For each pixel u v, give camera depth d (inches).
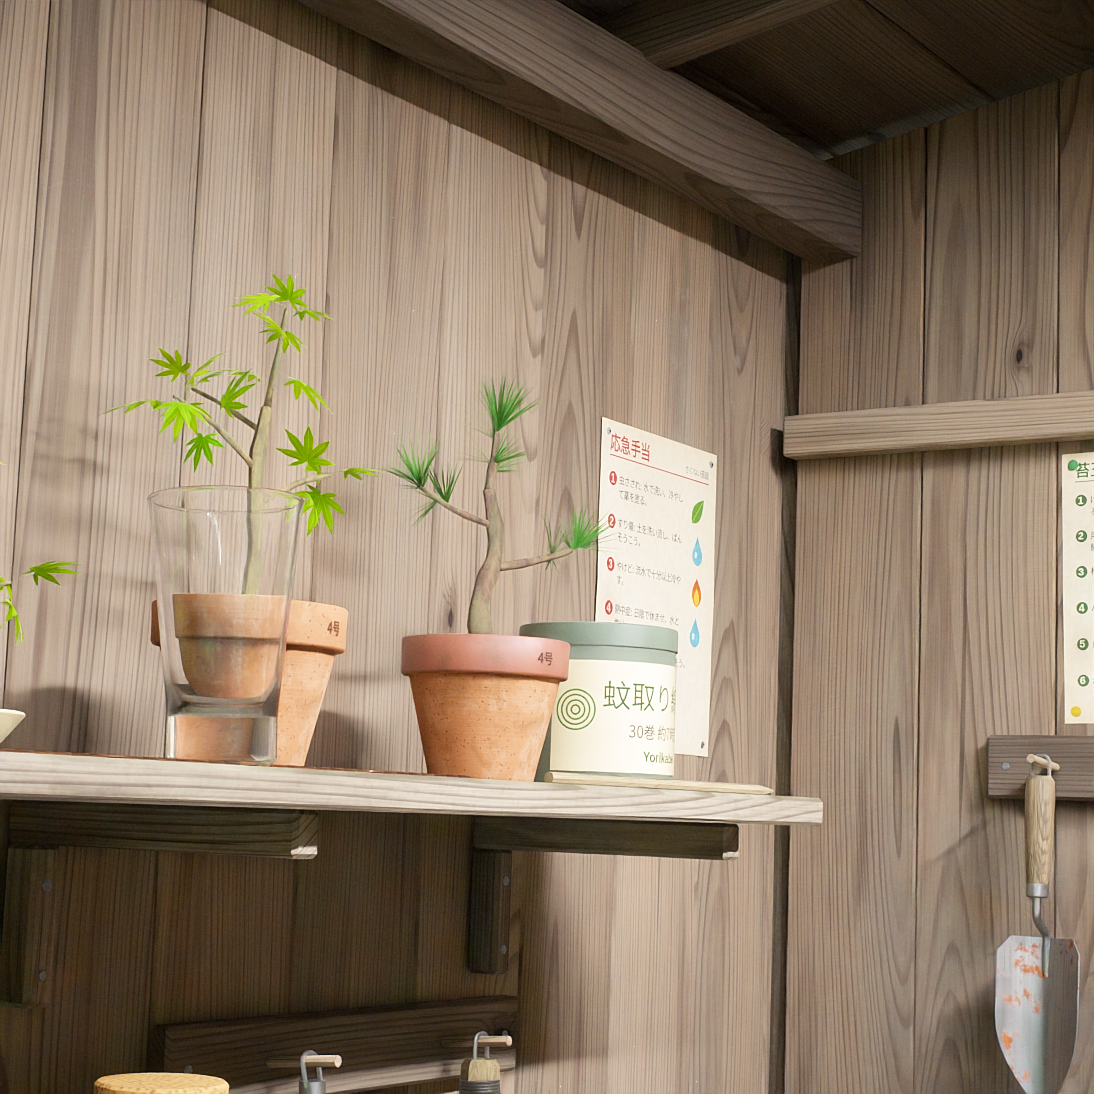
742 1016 82.54
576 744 64.56
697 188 77.31
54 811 51.35
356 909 63.41
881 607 83.40
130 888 55.77
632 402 77.60
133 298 56.73
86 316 55.28
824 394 85.98
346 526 63.74
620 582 76.24
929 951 80.52
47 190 54.33
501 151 71.30
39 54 54.29
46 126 54.41
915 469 83.30
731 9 70.55
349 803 46.72
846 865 82.90
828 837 83.48
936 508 82.58
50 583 53.89
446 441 68.08
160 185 57.75
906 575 82.96
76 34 55.39
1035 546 80.10
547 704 58.59
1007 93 83.88
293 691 49.98
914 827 81.53
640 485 77.70
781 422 87.24
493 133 70.95
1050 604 79.49
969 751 80.59
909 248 84.62
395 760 65.25
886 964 81.45
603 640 64.84
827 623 84.65
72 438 54.71
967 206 83.41
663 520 78.97
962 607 81.47
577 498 74.33
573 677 64.86
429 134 67.98
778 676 86.23
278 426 61.35
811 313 86.78
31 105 53.99
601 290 76.18
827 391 85.92
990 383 81.94
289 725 50.08
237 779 43.76
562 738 64.74
